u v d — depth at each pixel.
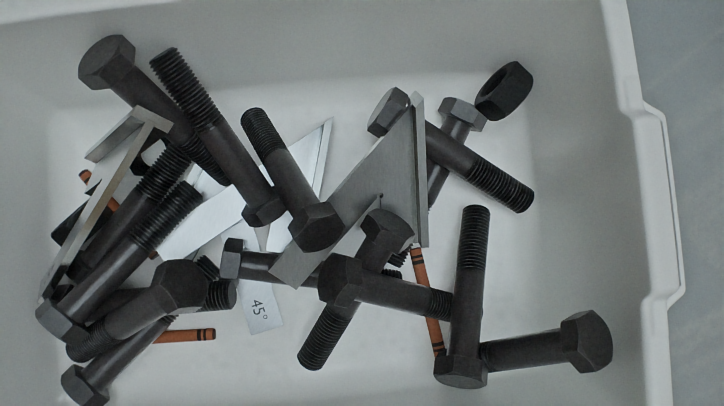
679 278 0.333
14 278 0.412
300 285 0.438
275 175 0.413
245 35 0.389
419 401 0.422
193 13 0.358
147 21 0.362
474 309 0.411
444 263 0.463
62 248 0.420
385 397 0.434
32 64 0.392
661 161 0.326
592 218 0.381
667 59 0.474
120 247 0.411
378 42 0.409
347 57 0.427
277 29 0.385
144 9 0.348
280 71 0.439
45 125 0.451
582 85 0.378
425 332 0.460
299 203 0.392
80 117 0.464
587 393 0.388
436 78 0.461
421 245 0.423
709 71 0.474
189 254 0.451
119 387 0.456
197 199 0.428
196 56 0.408
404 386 0.446
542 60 0.420
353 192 0.411
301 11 0.367
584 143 0.383
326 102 0.469
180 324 0.460
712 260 0.465
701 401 0.458
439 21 0.387
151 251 0.422
